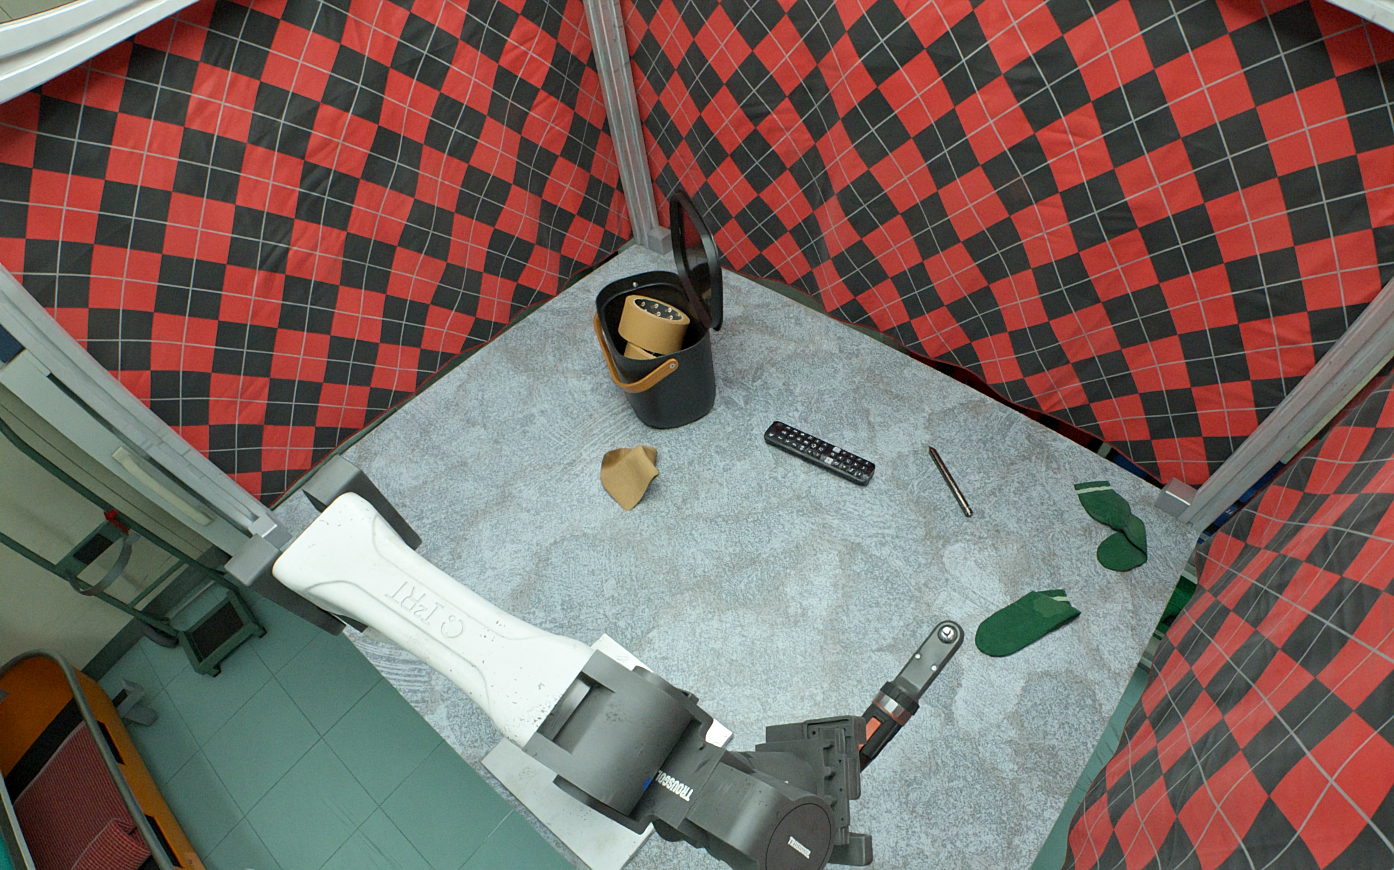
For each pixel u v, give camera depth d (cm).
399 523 37.3
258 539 29.2
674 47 78.5
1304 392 58.7
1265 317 60.5
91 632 148.9
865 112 70.2
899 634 74.4
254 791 144.1
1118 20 48.3
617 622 75.0
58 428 84.9
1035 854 62.7
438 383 94.7
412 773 147.4
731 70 76.3
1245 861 34.5
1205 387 71.2
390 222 75.5
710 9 70.3
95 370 51.9
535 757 29.0
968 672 72.2
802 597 76.7
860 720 42.5
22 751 130.5
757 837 28.3
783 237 97.2
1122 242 64.6
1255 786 36.4
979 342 89.9
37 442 114.2
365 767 147.9
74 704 134.9
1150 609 76.1
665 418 86.4
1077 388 84.5
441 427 90.2
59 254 45.8
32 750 128.4
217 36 45.9
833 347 97.8
